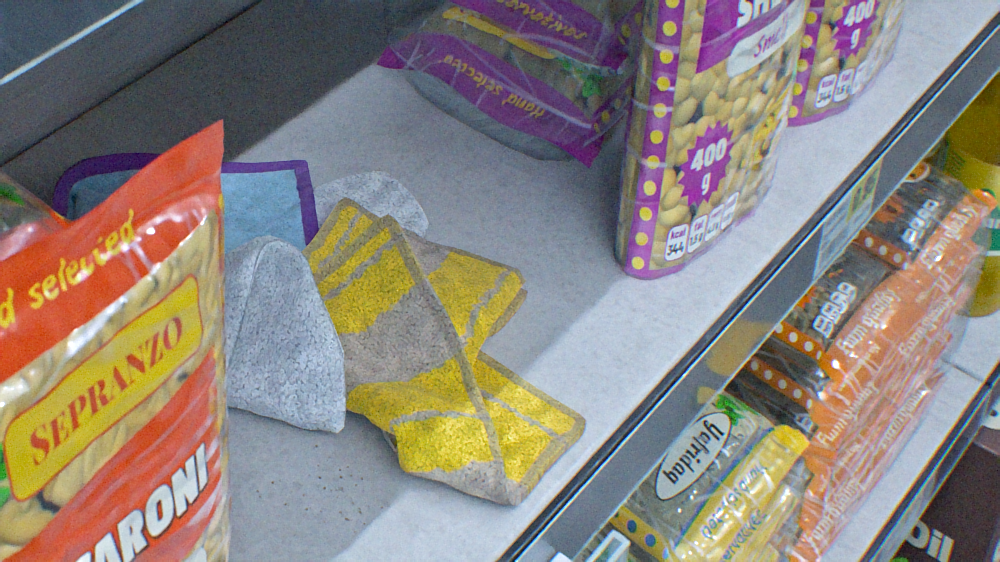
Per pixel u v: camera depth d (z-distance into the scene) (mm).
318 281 731
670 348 748
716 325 761
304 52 942
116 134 881
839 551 1128
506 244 807
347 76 923
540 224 818
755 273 790
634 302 773
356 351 716
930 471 1187
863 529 1143
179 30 946
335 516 672
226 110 898
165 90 914
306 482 687
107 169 833
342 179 835
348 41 951
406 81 918
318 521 670
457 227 817
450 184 844
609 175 849
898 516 1154
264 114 895
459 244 807
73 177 823
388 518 671
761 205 828
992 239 1267
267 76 923
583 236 811
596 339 753
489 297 744
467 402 690
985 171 1242
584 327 759
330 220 793
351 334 719
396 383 700
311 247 776
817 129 879
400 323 712
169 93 911
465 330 727
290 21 968
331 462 696
